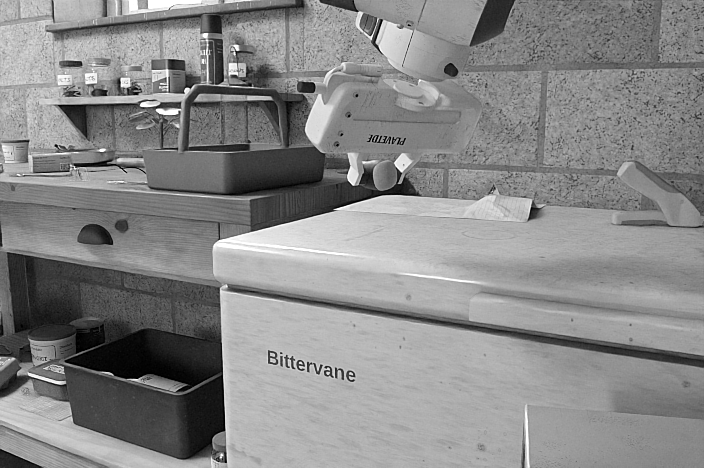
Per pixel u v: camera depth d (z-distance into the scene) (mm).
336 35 1642
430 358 751
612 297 642
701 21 1255
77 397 1592
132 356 1811
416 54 612
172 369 1823
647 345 599
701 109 1281
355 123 643
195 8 1801
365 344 790
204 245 1208
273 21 1724
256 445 900
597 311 633
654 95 1319
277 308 845
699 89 1277
